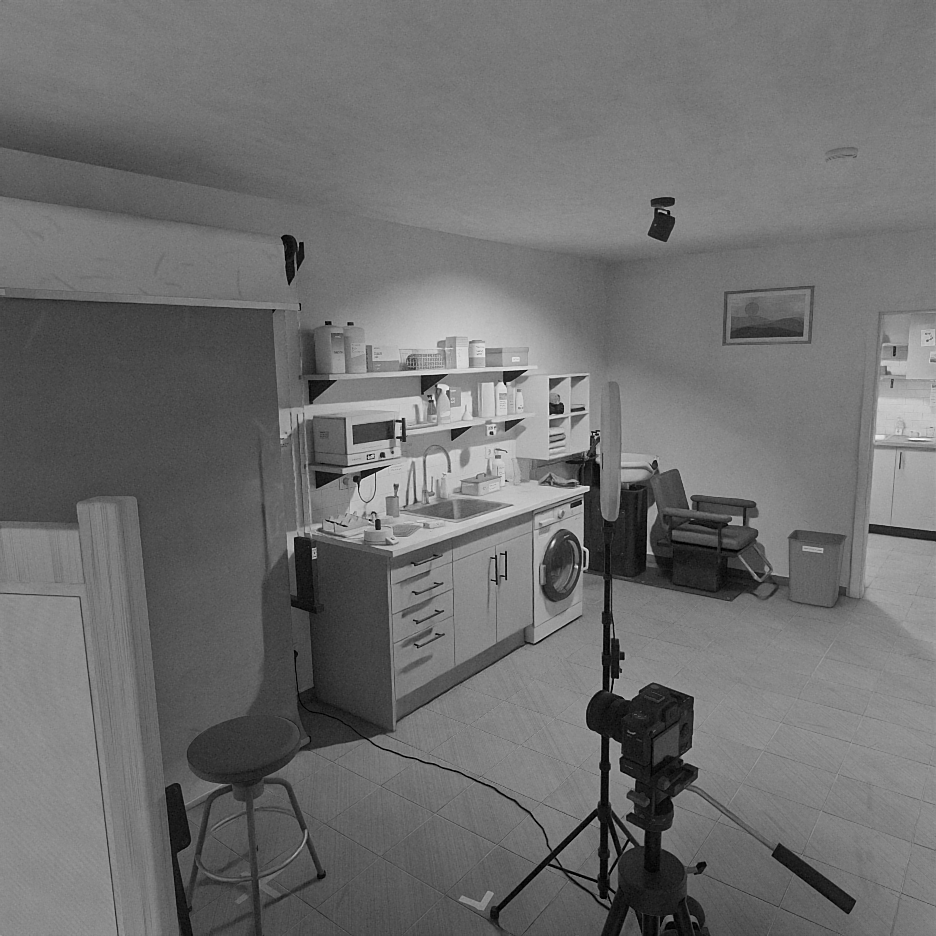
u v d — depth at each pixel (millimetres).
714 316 5373
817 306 4930
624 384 5905
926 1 1506
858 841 2556
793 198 3468
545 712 3516
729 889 2341
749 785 2896
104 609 492
